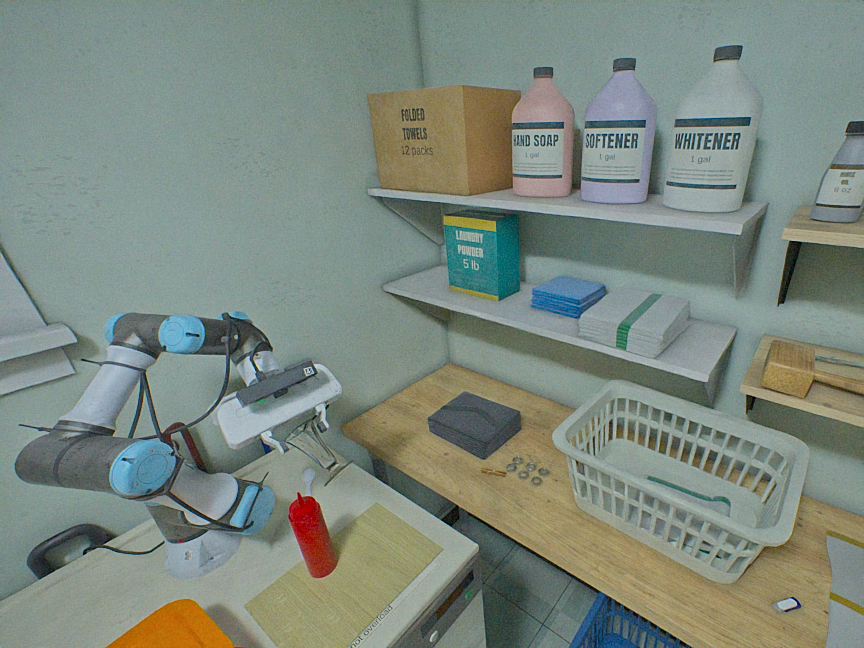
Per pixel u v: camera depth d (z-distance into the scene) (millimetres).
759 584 899
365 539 916
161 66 836
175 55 848
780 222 919
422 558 873
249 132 978
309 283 1192
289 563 871
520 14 1070
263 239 1063
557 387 1489
